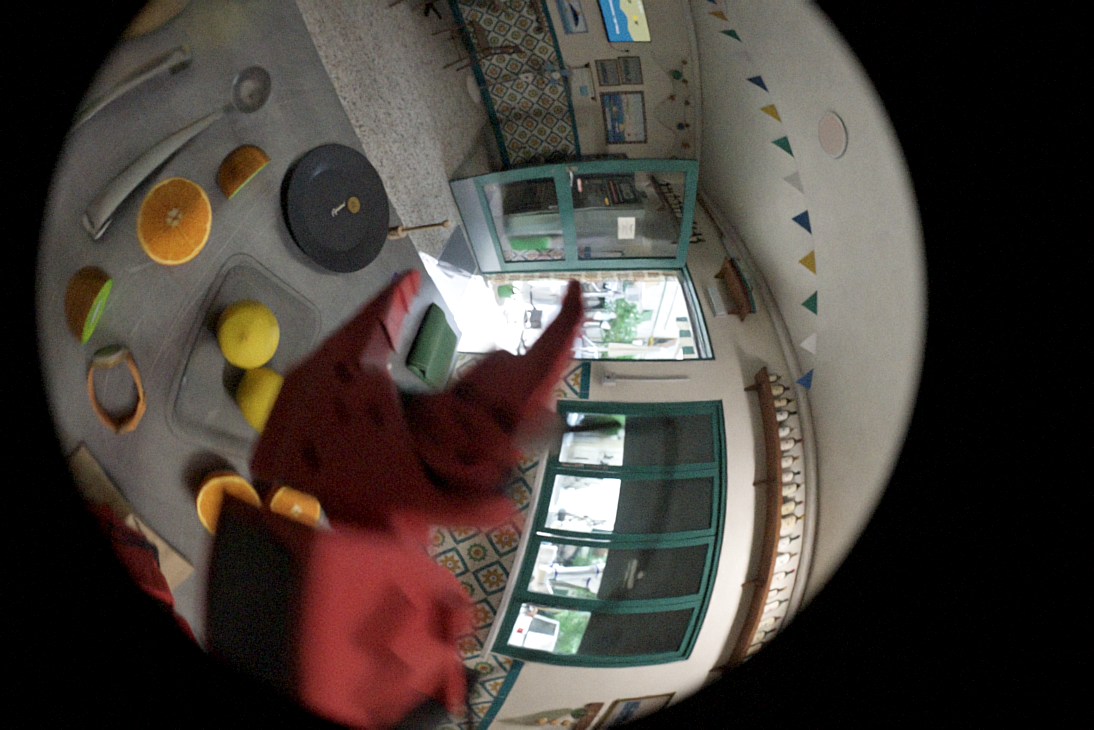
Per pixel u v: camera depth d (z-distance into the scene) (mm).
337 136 290
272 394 177
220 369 169
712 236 2186
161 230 99
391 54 1395
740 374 1275
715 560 600
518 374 55
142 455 69
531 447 55
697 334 1796
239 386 168
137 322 92
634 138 2835
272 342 178
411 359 443
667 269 2217
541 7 1878
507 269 2782
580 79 2411
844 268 548
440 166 2137
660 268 2248
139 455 66
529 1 1844
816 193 712
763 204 1426
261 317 169
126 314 82
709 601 414
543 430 55
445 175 2219
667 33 1599
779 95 723
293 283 254
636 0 1386
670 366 1559
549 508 1249
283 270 242
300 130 236
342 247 316
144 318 99
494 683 391
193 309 147
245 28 114
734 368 1324
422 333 473
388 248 405
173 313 127
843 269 558
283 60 181
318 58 226
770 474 727
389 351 96
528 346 76
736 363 1338
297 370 62
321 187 277
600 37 1984
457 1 1978
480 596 912
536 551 1077
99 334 53
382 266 394
